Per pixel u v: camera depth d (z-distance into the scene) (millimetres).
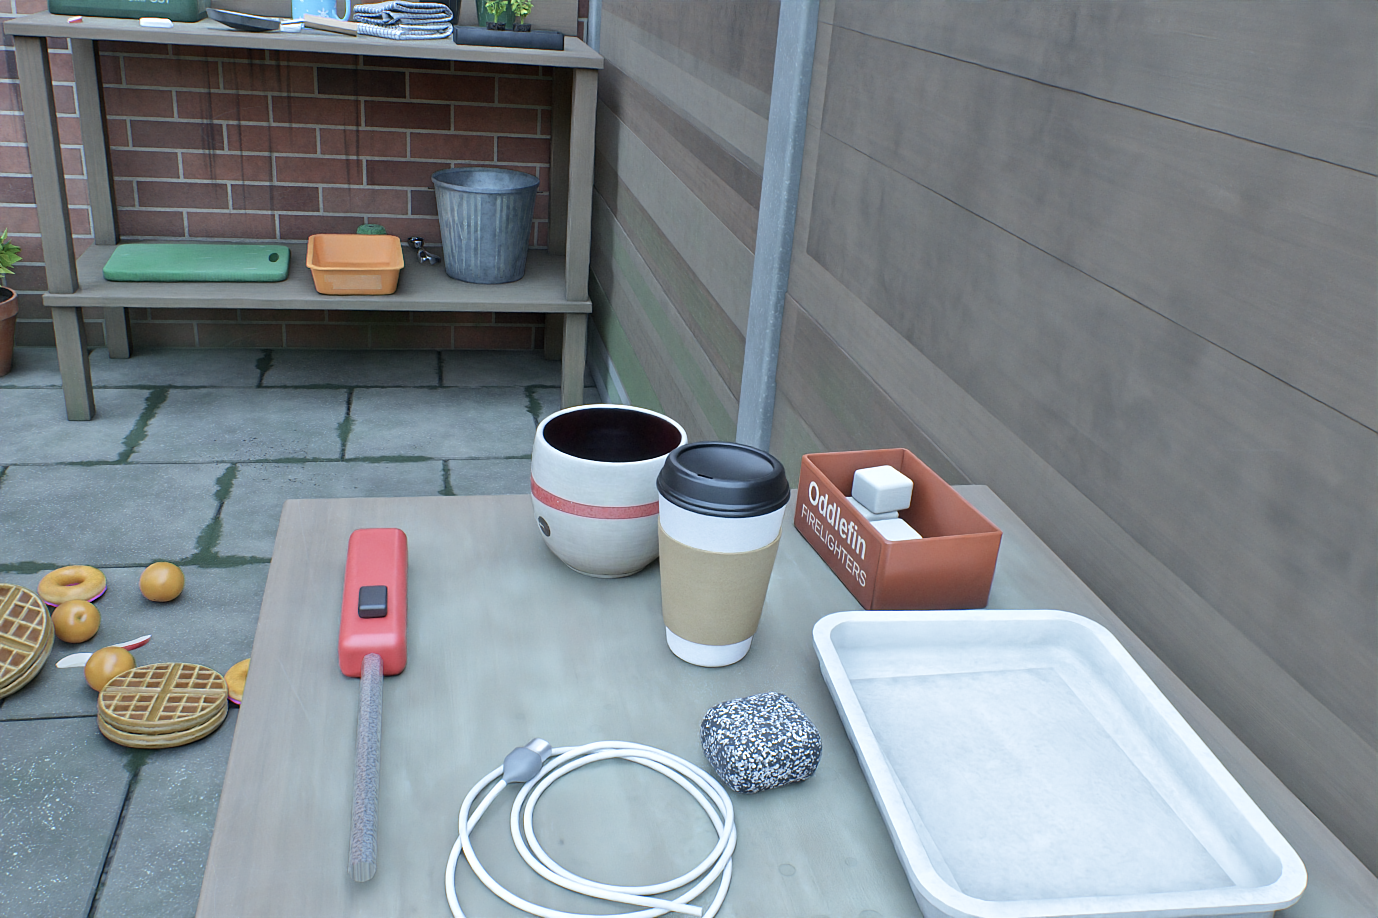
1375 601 577
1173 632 734
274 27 2498
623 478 634
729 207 1757
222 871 452
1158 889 480
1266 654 653
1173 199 727
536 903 450
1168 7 728
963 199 1007
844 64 1281
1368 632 582
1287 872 463
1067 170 845
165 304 2606
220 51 2887
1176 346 727
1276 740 646
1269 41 642
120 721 1654
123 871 1470
